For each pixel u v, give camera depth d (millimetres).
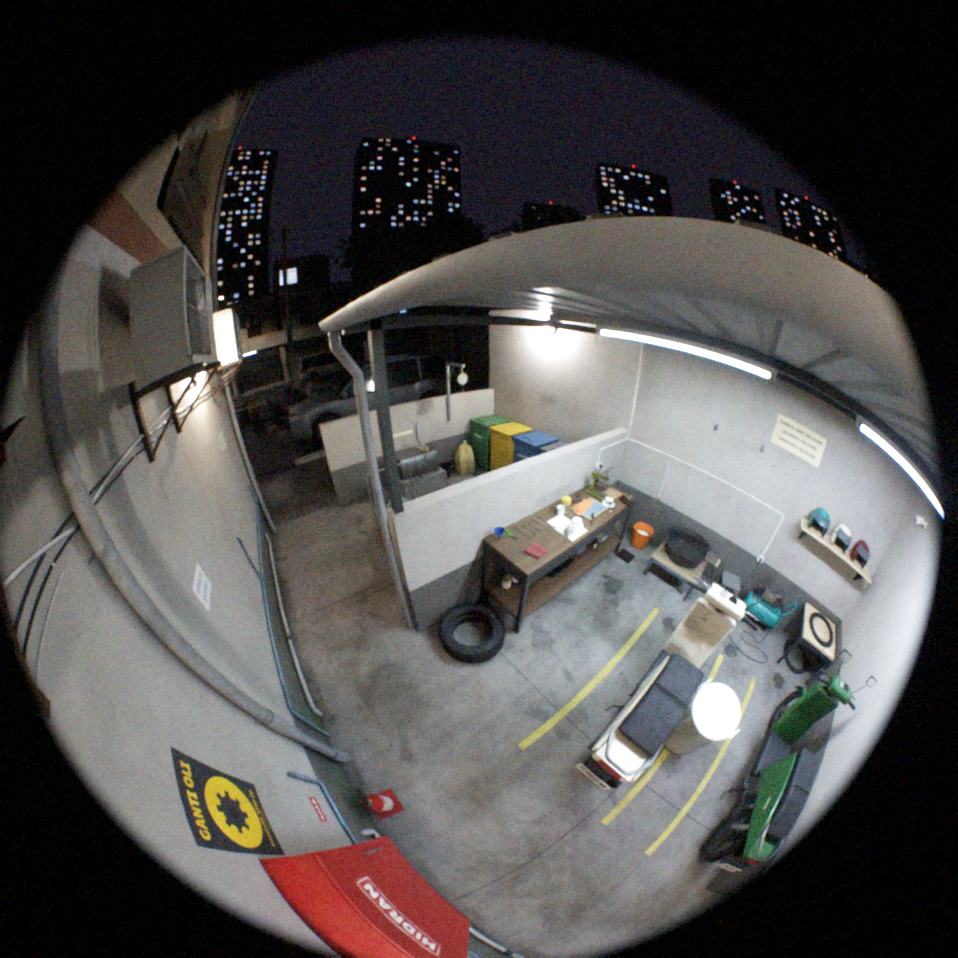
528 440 4074
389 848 603
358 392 1369
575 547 2378
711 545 2685
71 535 217
